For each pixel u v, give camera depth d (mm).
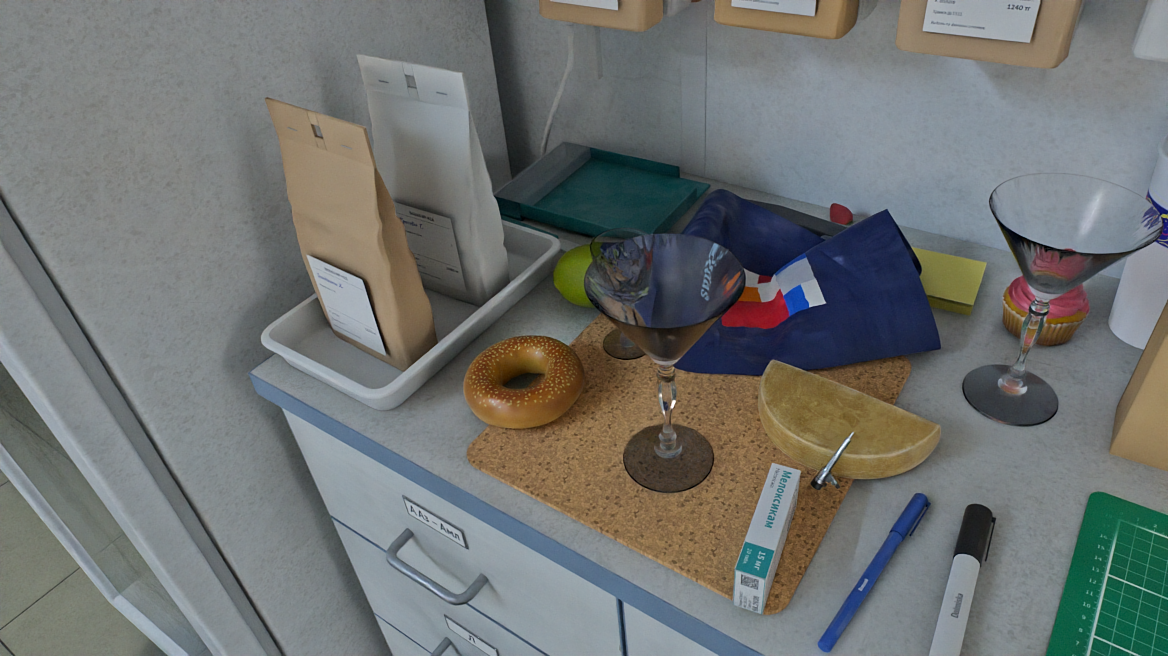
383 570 907
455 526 706
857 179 855
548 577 655
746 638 509
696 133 940
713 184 950
